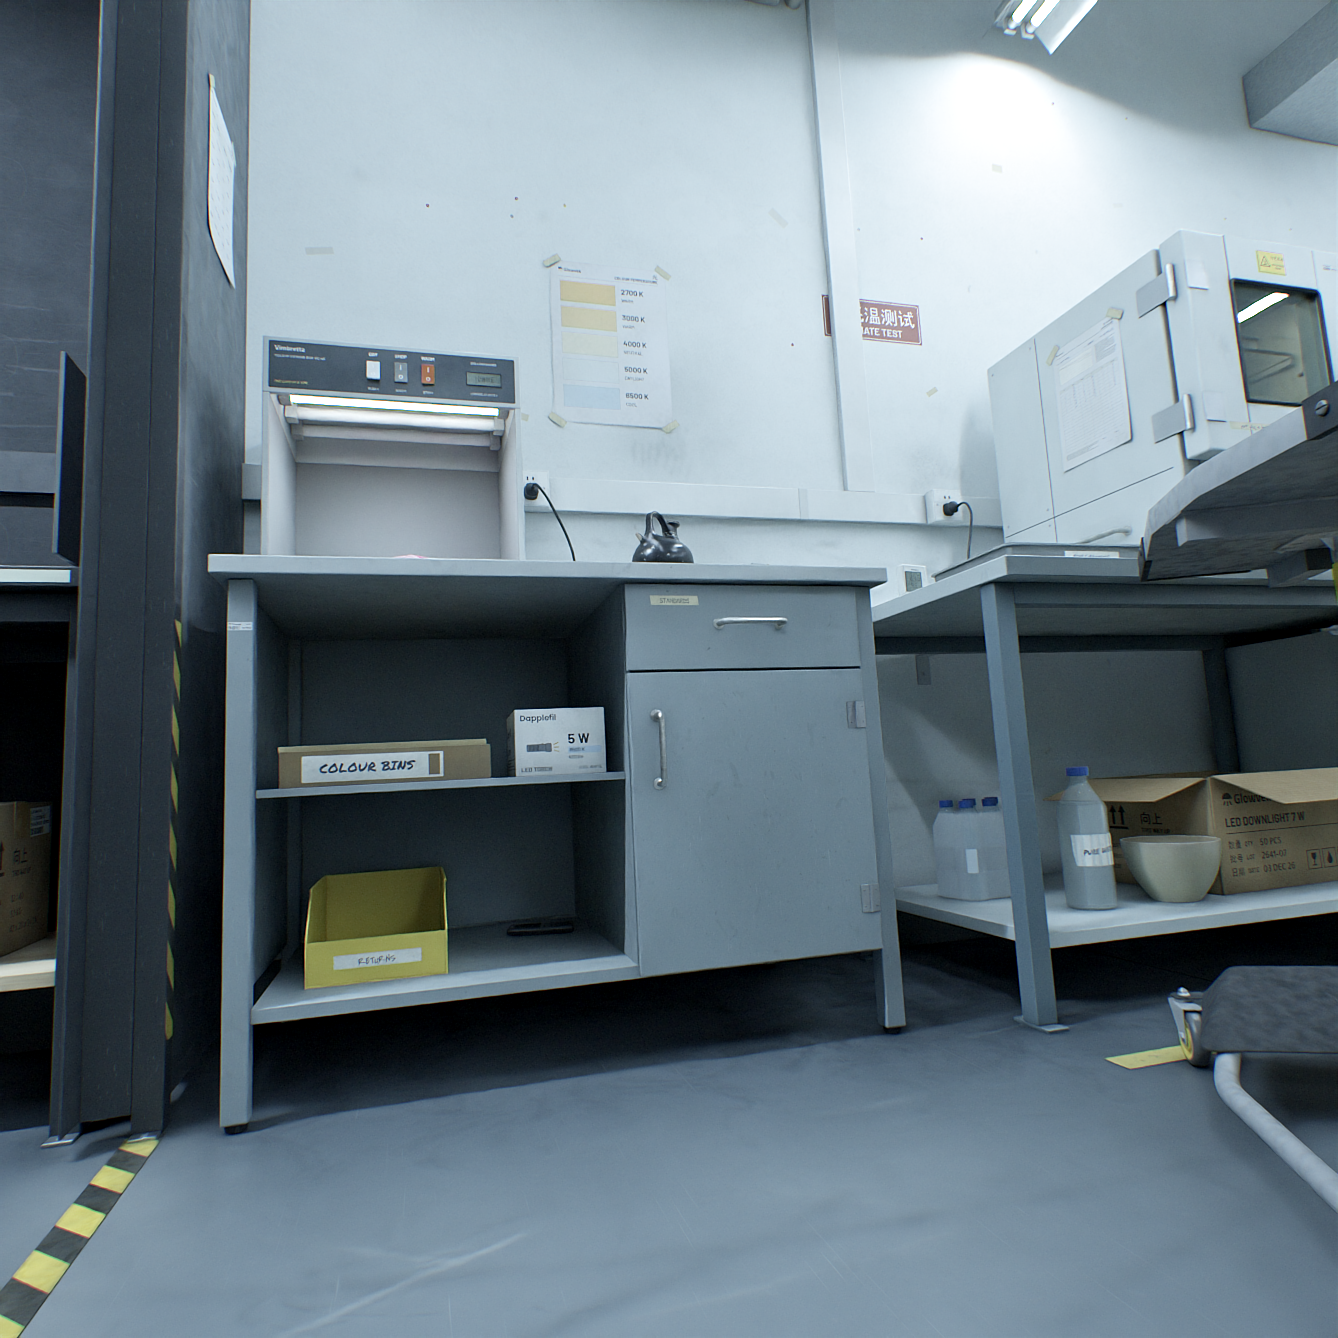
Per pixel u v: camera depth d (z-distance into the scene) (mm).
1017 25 2693
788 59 2435
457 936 1702
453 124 2130
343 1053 1518
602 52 2273
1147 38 2844
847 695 1510
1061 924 1564
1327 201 2978
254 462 1893
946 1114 1126
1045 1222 855
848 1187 946
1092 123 2723
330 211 2016
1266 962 1816
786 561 2217
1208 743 2512
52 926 1667
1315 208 2956
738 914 1402
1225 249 1793
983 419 2449
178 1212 967
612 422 2135
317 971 1322
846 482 2276
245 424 1898
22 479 1741
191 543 1425
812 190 2396
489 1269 823
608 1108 1205
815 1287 768
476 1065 1417
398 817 1825
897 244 2451
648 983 1910
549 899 1887
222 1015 1193
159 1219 953
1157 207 2751
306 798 1781
